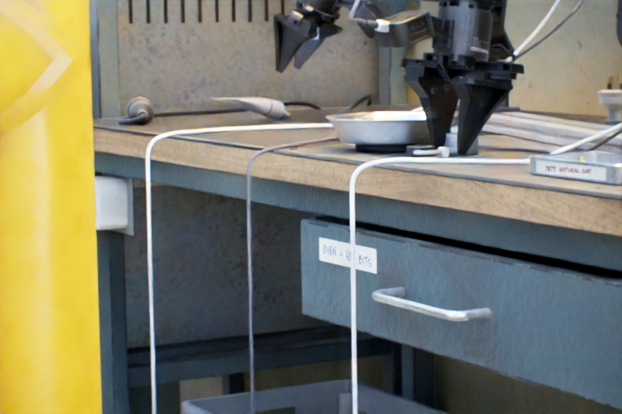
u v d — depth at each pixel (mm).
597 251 1479
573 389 1497
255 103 2388
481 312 1597
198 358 2751
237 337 2845
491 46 2223
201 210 2779
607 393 1456
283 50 2377
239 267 2821
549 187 1485
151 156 2236
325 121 2408
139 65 2705
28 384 1022
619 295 1433
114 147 2345
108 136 2361
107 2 2613
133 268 2730
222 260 2805
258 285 2841
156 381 2711
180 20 2732
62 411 1030
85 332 1040
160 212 2744
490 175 1583
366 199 1816
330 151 1890
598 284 1457
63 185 1020
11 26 991
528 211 1516
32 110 1006
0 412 1028
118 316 2666
